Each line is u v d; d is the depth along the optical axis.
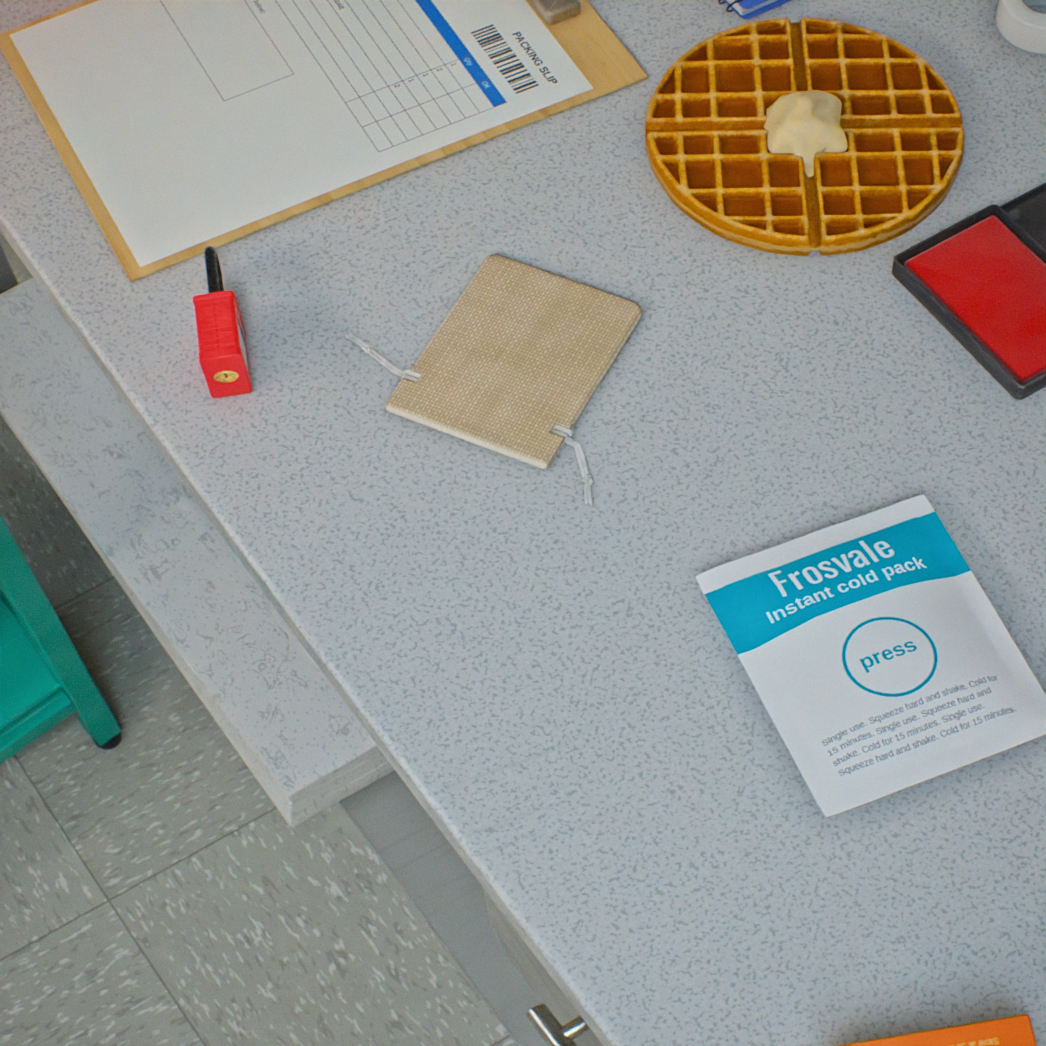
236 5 1.354
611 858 1.074
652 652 1.128
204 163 1.292
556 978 1.061
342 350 1.226
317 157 1.290
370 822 1.894
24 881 2.025
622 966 1.046
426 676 1.126
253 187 1.281
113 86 1.325
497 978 1.821
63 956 1.987
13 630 1.988
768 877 1.066
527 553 1.159
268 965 1.977
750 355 1.214
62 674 1.922
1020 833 1.071
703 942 1.051
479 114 1.301
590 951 1.051
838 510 1.164
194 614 1.892
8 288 2.101
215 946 1.987
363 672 1.128
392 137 1.295
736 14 1.338
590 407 1.201
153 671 2.127
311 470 1.189
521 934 1.077
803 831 1.076
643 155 1.286
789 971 1.042
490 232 1.262
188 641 1.880
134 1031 1.950
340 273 1.252
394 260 1.255
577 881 1.068
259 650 1.873
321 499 1.179
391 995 1.959
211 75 1.326
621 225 1.261
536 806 1.089
